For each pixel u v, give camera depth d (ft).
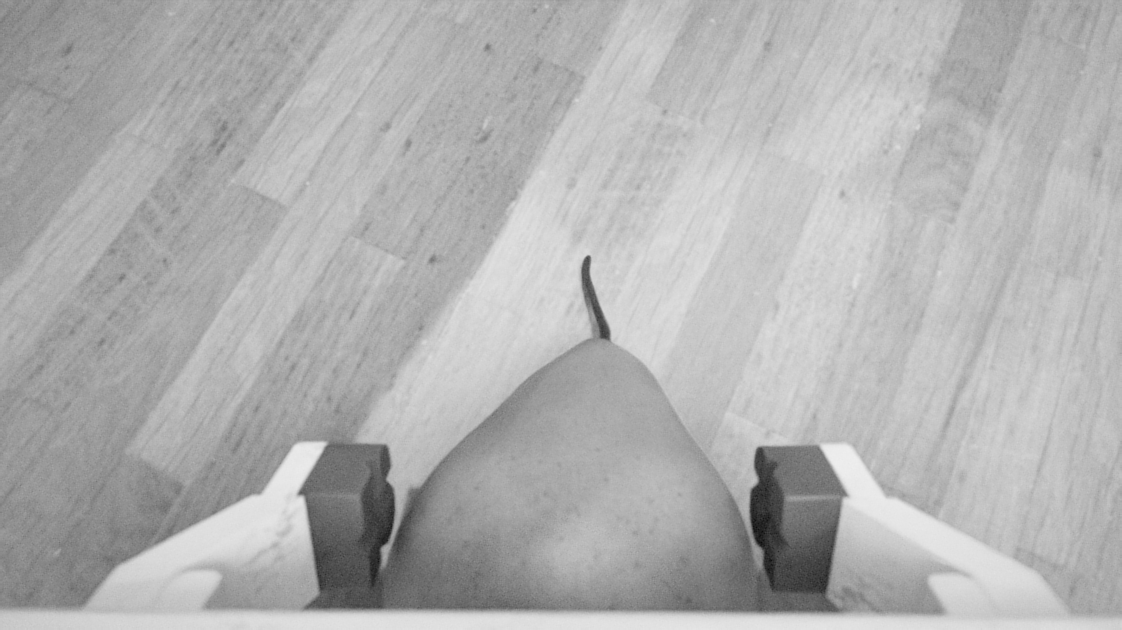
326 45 0.657
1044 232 0.602
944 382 0.562
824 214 0.606
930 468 0.541
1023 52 0.657
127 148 0.623
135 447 0.544
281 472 0.361
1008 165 0.621
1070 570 0.519
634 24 0.665
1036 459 0.544
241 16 0.666
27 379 0.560
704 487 0.374
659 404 0.429
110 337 0.571
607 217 0.604
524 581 0.330
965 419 0.553
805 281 0.587
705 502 0.365
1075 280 0.588
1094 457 0.544
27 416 0.551
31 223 0.601
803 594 0.514
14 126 0.630
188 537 0.310
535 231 0.600
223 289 0.583
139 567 0.291
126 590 0.279
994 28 0.665
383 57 0.653
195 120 0.632
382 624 0.232
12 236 0.597
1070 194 0.613
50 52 0.654
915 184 0.615
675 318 0.577
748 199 0.610
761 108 0.638
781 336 0.573
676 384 0.560
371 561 0.364
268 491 0.346
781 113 0.636
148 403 0.554
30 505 0.531
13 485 0.535
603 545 0.333
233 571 0.314
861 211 0.607
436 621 0.233
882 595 0.328
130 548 0.522
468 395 0.557
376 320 0.576
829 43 0.659
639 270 0.590
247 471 0.539
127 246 0.595
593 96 0.641
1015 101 0.641
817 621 0.233
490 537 0.343
